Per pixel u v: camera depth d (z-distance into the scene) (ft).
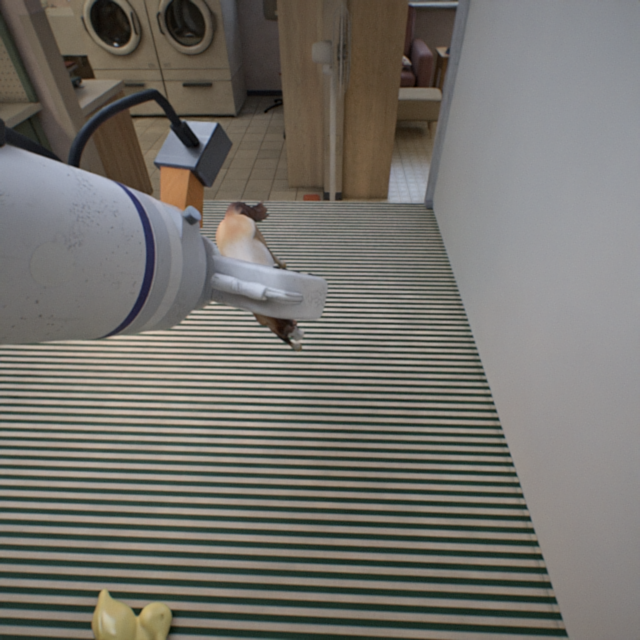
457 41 3.029
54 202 0.630
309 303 1.085
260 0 14.366
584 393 1.464
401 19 7.698
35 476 2.012
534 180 1.869
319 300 1.127
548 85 1.761
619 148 1.307
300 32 8.367
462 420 2.207
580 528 1.472
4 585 1.678
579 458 1.486
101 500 1.923
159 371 2.480
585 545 1.441
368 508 1.880
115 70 13.705
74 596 1.647
